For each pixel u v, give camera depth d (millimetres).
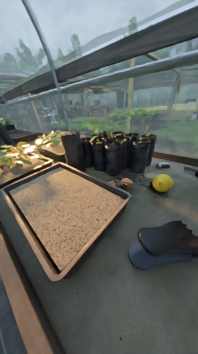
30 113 9680
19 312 153
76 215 272
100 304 178
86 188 354
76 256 183
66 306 179
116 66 3349
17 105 8822
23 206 312
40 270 225
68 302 183
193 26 385
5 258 213
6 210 367
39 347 128
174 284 189
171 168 504
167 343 143
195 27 383
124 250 241
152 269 208
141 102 16949
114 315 167
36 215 282
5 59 21967
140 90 30985
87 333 155
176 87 4805
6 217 343
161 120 6191
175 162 541
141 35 479
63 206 299
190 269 204
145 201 352
